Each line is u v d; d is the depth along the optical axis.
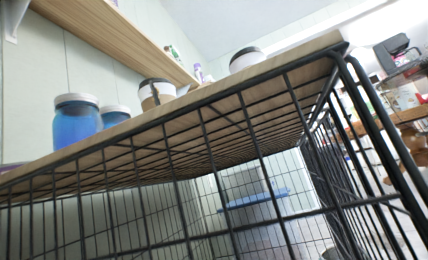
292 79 0.191
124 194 0.690
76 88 0.656
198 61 2.250
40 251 0.437
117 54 0.866
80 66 0.701
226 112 0.230
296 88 0.202
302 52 0.156
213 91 0.176
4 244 0.394
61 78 0.619
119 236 0.590
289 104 0.250
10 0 0.555
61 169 0.266
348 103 4.870
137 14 1.246
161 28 1.544
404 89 2.242
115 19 0.707
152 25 1.404
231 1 1.890
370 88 0.134
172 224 0.873
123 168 0.369
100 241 0.560
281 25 2.407
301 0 2.115
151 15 1.448
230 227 0.152
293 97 0.151
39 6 0.604
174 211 0.918
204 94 0.178
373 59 4.218
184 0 1.748
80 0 0.617
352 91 0.138
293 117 0.352
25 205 0.420
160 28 1.525
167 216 0.860
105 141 0.212
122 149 0.255
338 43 0.146
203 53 2.515
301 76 0.190
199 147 0.376
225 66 2.625
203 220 1.136
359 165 0.213
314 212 0.137
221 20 2.080
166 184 0.932
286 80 0.155
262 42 2.501
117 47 0.829
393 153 4.422
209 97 0.176
